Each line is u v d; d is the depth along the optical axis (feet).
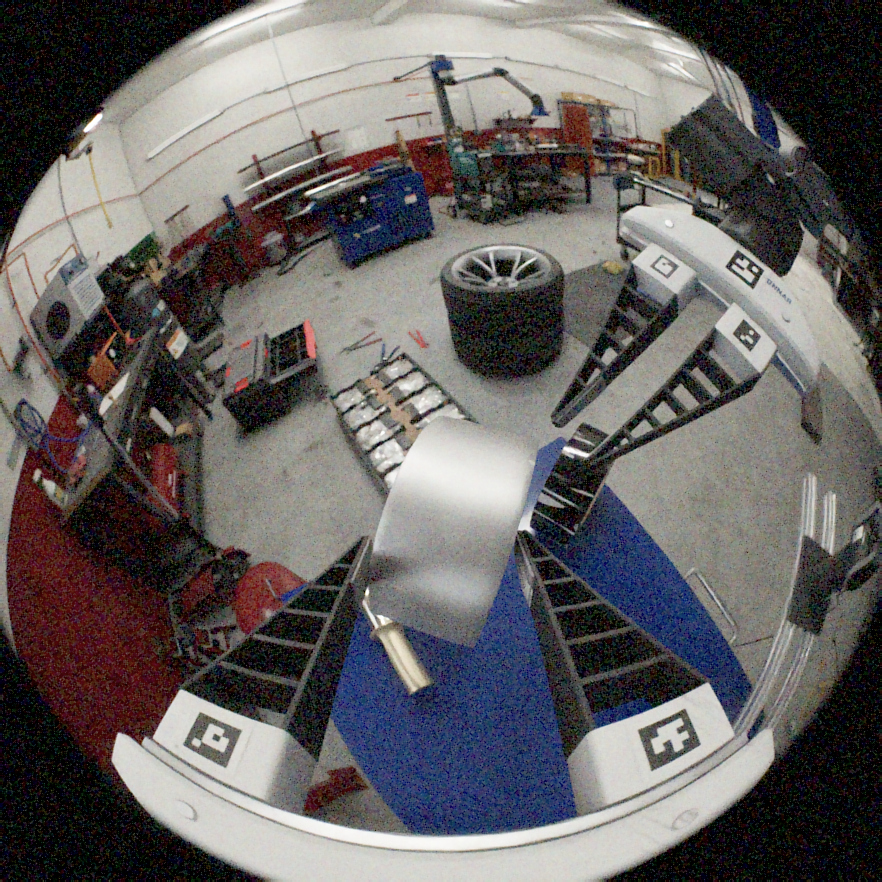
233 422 7.071
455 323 5.904
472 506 0.408
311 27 4.083
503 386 6.035
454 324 5.945
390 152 12.602
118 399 3.552
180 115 5.239
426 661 1.093
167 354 6.336
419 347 7.147
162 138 5.669
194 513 4.936
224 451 6.565
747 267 0.321
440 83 7.722
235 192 10.496
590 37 5.753
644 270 0.472
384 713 0.977
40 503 2.046
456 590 0.391
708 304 6.540
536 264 5.561
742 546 3.310
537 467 1.496
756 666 2.059
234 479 6.018
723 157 0.250
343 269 10.845
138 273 5.098
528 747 0.799
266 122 8.463
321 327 8.587
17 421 1.660
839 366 4.070
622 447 0.467
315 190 8.935
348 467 5.642
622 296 0.512
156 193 7.864
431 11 4.730
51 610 1.367
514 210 11.939
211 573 4.291
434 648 1.121
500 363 5.849
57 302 2.373
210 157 8.334
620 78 10.161
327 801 1.794
